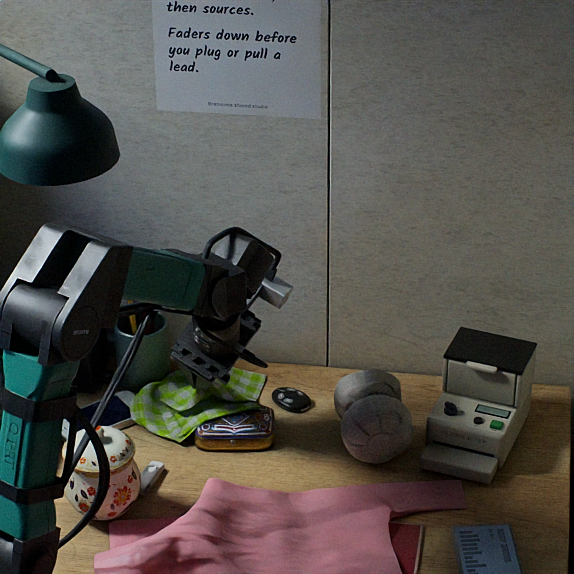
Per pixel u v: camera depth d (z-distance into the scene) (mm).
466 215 1916
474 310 1988
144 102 1908
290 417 1964
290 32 1818
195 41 1845
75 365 1505
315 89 1853
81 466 1725
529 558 1718
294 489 1836
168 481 1852
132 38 1863
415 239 1947
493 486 1834
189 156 1938
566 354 2000
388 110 1858
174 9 1827
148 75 1887
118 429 1777
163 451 1904
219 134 1914
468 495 1821
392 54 1818
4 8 1869
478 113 1840
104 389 2023
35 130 1517
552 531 1758
